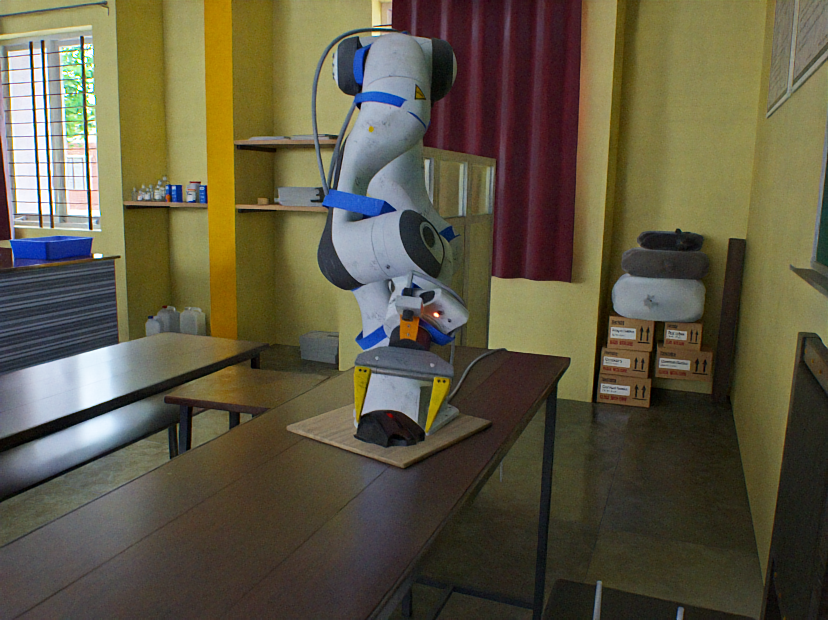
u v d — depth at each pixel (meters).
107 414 2.379
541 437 3.885
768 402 2.796
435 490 1.070
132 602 0.759
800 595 1.054
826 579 0.935
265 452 1.205
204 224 6.115
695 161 4.596
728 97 4.461
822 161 1.920
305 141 5.025
